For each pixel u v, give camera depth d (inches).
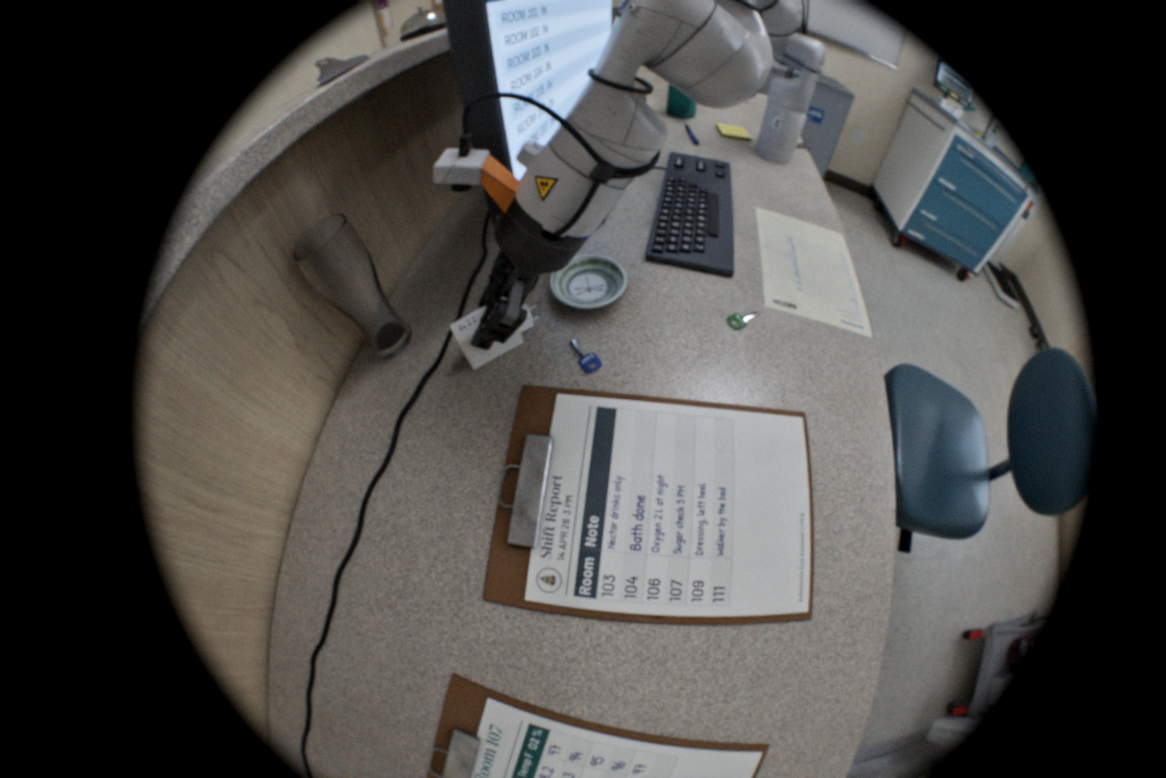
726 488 13.58
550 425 14.71
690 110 27.37
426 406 15.20
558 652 11.16
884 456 14.29
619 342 16.62
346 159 11.18
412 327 17.11
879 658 10.32
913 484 21.91
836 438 14.69
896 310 57.23
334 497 13.22
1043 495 13.33
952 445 23.04
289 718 7.94
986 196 40.53
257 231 8.11
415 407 15.17
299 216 10.01
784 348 16.68
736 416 14.87
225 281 7.35
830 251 20.28
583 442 14.35
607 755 9.15
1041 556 33.43
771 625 11.46
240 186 4.71
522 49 8.98
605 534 12.86
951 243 56.71
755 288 18.33
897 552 38.40
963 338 55.71
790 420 14.80
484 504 13.45
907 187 54.96
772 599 11.71
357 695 9.47
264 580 10.36
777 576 12.08
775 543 12.63
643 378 15.84
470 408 15.17
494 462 14.18
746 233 20.45
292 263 10.59
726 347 16.60
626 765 8.94
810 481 13.72
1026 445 16.59
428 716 9.55
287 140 5.52
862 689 9.78
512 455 14.16
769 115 22.25
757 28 5.22
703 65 5.55
